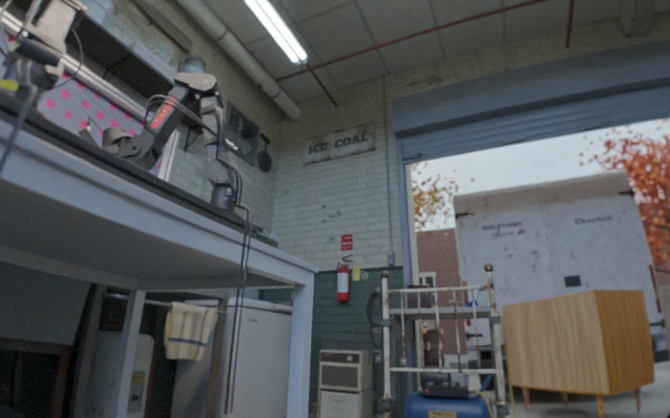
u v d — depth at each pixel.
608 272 3.144
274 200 3.810
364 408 2.370
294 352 0.958
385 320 1.973
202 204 0.684
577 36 2.924
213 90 0.889
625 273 3.068
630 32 2.633
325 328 3.007
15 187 0.392
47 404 1.546
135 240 0.776
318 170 3.689
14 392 1.306
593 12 2.799
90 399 1.489
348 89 3.928
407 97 3.273
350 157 3.564
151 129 0.834
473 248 3.834
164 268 1.091
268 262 0.858
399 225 3.053
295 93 4.101
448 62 3.456
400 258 2.940
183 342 1.669
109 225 0.526
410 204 3.201
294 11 3.040
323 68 3.707
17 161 0.386
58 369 1.184
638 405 2.073
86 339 1.285
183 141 2.753
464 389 1.868
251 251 0.802
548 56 2.989
